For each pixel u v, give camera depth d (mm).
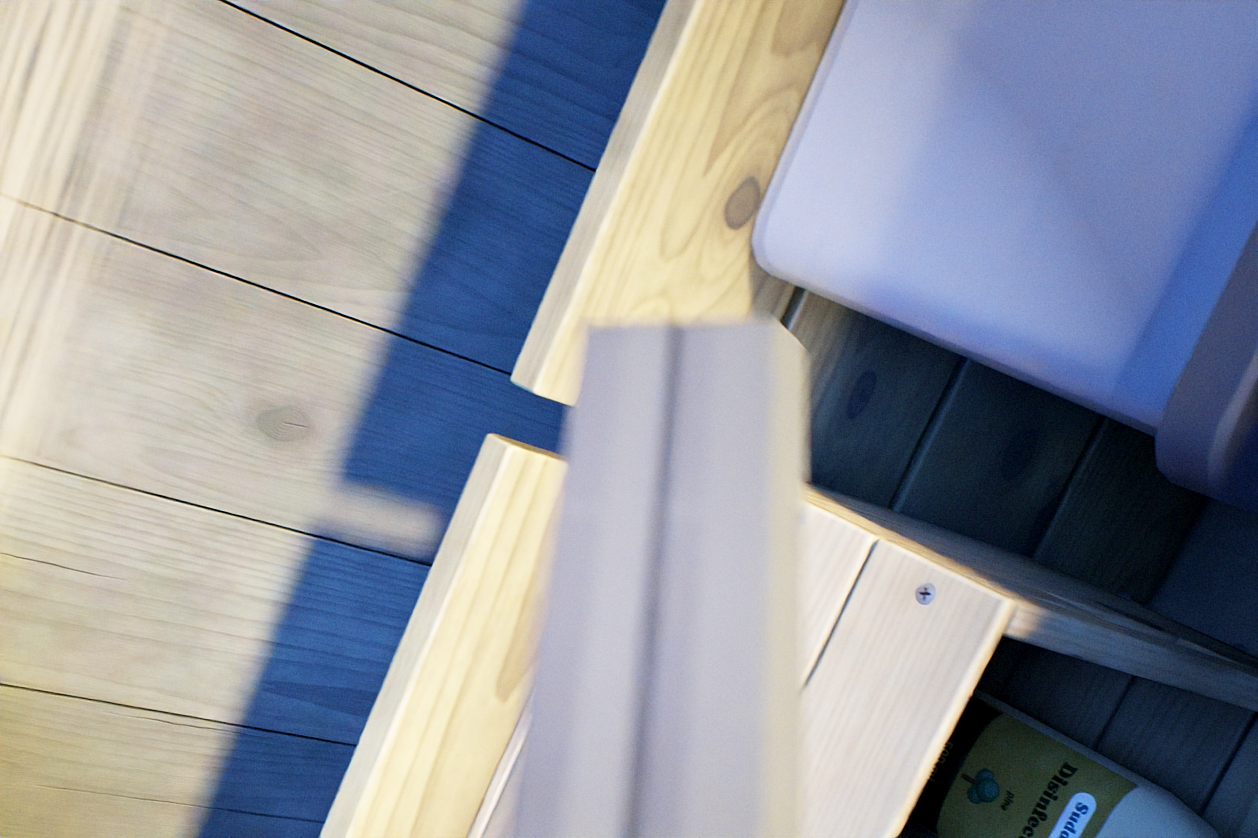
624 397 115
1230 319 532
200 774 989
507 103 902
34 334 832
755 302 752
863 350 796
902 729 621
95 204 819
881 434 824
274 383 906
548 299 718
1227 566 968
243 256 867
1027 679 926
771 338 117
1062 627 616
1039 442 882
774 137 720
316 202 874
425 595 752
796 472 109
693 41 681
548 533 751
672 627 98
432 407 960
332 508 956
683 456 109
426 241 914
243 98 832
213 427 899
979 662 602
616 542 104
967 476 866
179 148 827
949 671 609
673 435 111
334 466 945
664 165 699
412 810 781
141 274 845
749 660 95
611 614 100
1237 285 532
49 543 882
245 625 961
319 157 864
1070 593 760
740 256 738
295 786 1027
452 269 929
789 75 710
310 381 916
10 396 839
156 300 854
